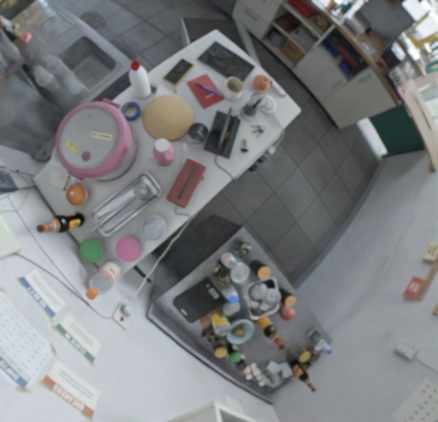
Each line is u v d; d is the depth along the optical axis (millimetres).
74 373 313
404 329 485
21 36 1000
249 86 801
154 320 768
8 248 416
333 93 1428
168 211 785
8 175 613
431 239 643
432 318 376
